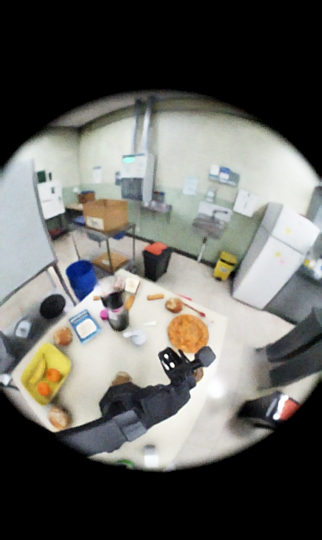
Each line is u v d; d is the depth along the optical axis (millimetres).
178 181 1718
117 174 1983
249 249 1701
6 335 707
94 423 161
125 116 1165
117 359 474
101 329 545
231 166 1221
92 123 1361
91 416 281
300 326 701
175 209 2041
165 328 608
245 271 1576
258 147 840
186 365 275
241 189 1354
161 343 550
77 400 314
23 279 548
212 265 2316
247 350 1197
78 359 440
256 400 646
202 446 485
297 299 1184
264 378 918
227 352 1191
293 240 917
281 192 1048
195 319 641
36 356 369
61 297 1171
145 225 2527
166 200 2012
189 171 1544
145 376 436
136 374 439
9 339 696
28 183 353
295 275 1107
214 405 788
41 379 323
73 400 309
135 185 1908
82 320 542
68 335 473
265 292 1431
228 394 855
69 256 2173
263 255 1216
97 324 559
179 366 298
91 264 1307
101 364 446
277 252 1097
